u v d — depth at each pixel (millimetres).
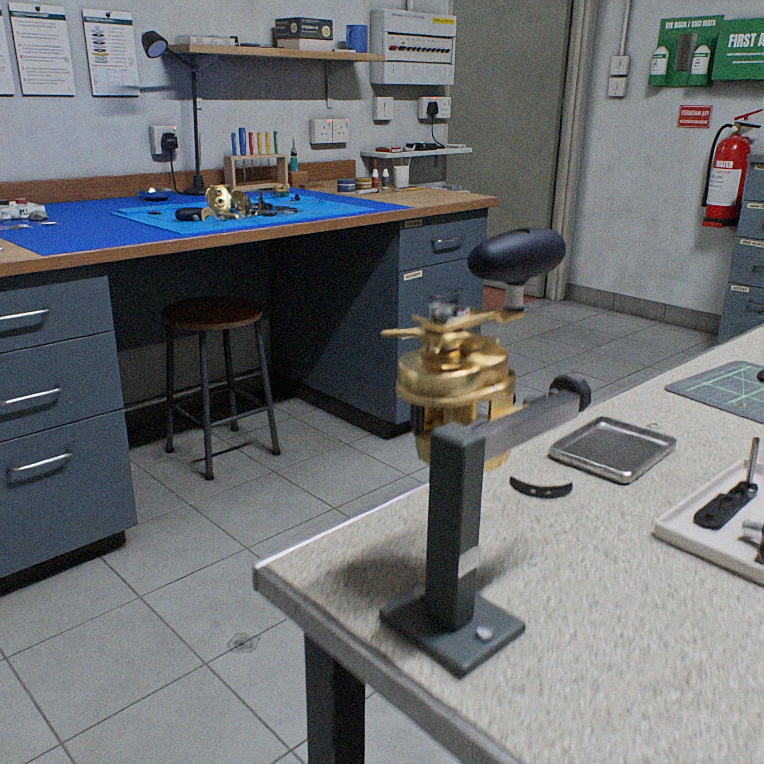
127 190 2388
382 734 1413
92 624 1693
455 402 470
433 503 462
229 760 1357
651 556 578
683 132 3648
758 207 3074
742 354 1026
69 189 2267
